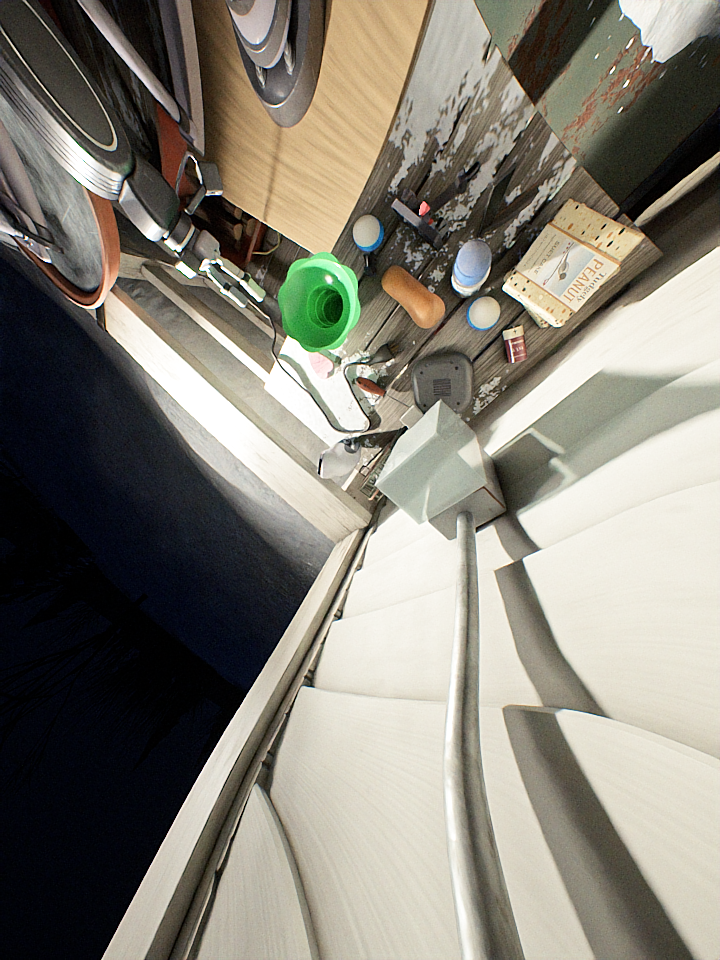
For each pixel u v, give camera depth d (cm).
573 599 12.2
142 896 20.1
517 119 26.1
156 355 55.7
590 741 8.0
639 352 20.1
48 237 33.4
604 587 11.2
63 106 16.5
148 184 20.1
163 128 92.7
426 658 18.3
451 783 8.2
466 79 26.3
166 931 16.8
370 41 38.0
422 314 37.5
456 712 10.2
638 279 29.5
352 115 41.9
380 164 32.2
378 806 11.9
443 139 28.6
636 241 23.6
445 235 33.4
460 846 7.3
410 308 38.5
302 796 16.1
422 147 29.7
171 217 22.4
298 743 20.4
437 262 36.7
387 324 45.3
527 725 9.5
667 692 8.1
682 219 33.9
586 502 16.1
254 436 55.5
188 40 35.4
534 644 12.4
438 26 25.9
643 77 32.0
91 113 17.2
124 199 20.9
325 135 44.7
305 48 38.6
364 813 12.2
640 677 8.6
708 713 7.6
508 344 36.7
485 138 27.3
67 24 83.9
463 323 40.1
